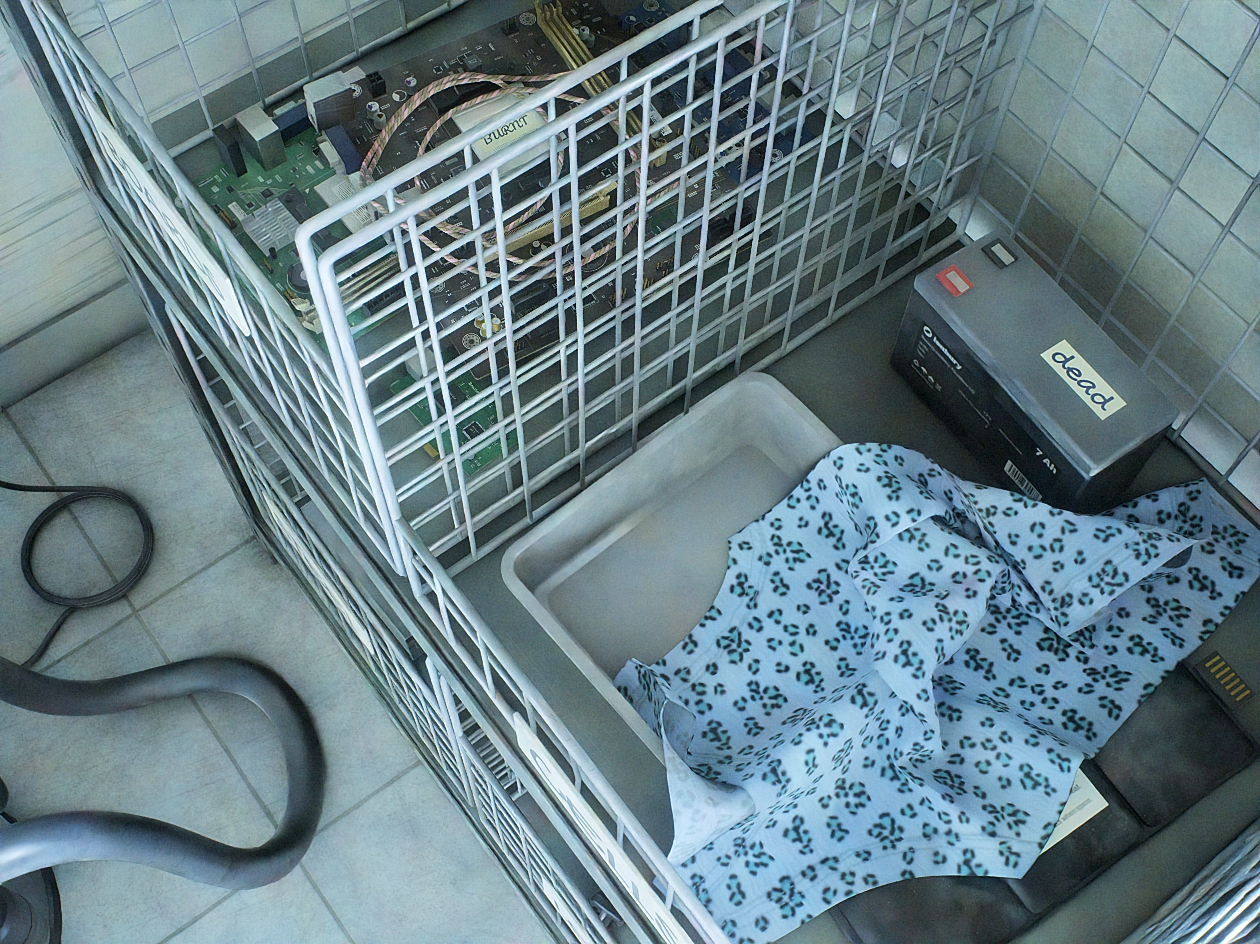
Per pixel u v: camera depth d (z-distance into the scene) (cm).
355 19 104.3
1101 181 81.5
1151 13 75.7
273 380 82.5
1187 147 78.8
